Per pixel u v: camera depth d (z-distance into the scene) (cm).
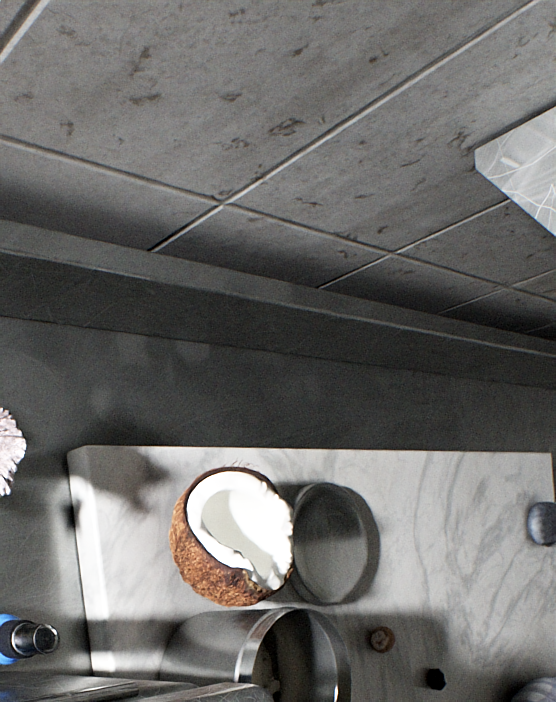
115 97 38.2
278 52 36.3
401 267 66.5
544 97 42.7
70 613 59.6
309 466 73.2
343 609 76.3
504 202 55.7
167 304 57.5
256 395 73.0
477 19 35.6
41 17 32.3
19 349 57.0
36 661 57.7
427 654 85.8
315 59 37.1
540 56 38.9
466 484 91.4
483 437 99.9
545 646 104.0
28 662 57.3
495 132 45.8
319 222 55.5
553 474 112.7
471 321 85.8
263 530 62.2
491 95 41.9
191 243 56.5
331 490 72.9
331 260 63.0
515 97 42.4
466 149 47.4
